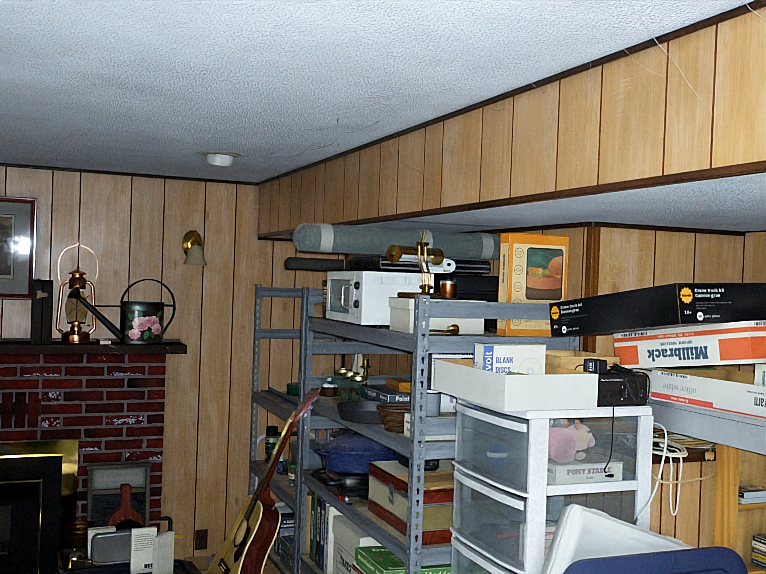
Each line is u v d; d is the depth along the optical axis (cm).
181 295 497.7
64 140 371.9
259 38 201.2
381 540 305.3
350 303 323.4
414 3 172.0
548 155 228.5
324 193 400.4
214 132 336.4
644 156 193.0
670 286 235.7
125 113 303.0
